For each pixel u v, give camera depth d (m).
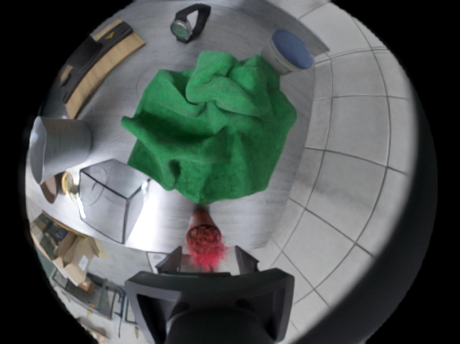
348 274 0.112
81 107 0.059
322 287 0.150
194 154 0.124
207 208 0.204
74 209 0.101
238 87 0.094
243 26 0.093
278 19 0.071
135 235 0.174
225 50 0.115
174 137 0.141
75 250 0.381
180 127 0.144
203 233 0.145
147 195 0.162
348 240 0.141
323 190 0.220
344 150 0.173
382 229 0.080
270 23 0.091
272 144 0.197
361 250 0.108
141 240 0.181
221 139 0.151
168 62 0.100
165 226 0.189
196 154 0.125
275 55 0.106
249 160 0.175
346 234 0.149
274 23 0.087
